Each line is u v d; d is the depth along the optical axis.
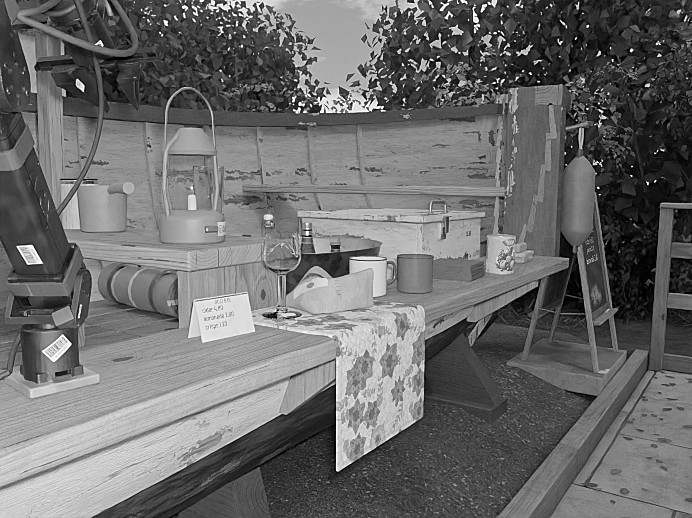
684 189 5.445
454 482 2.123
